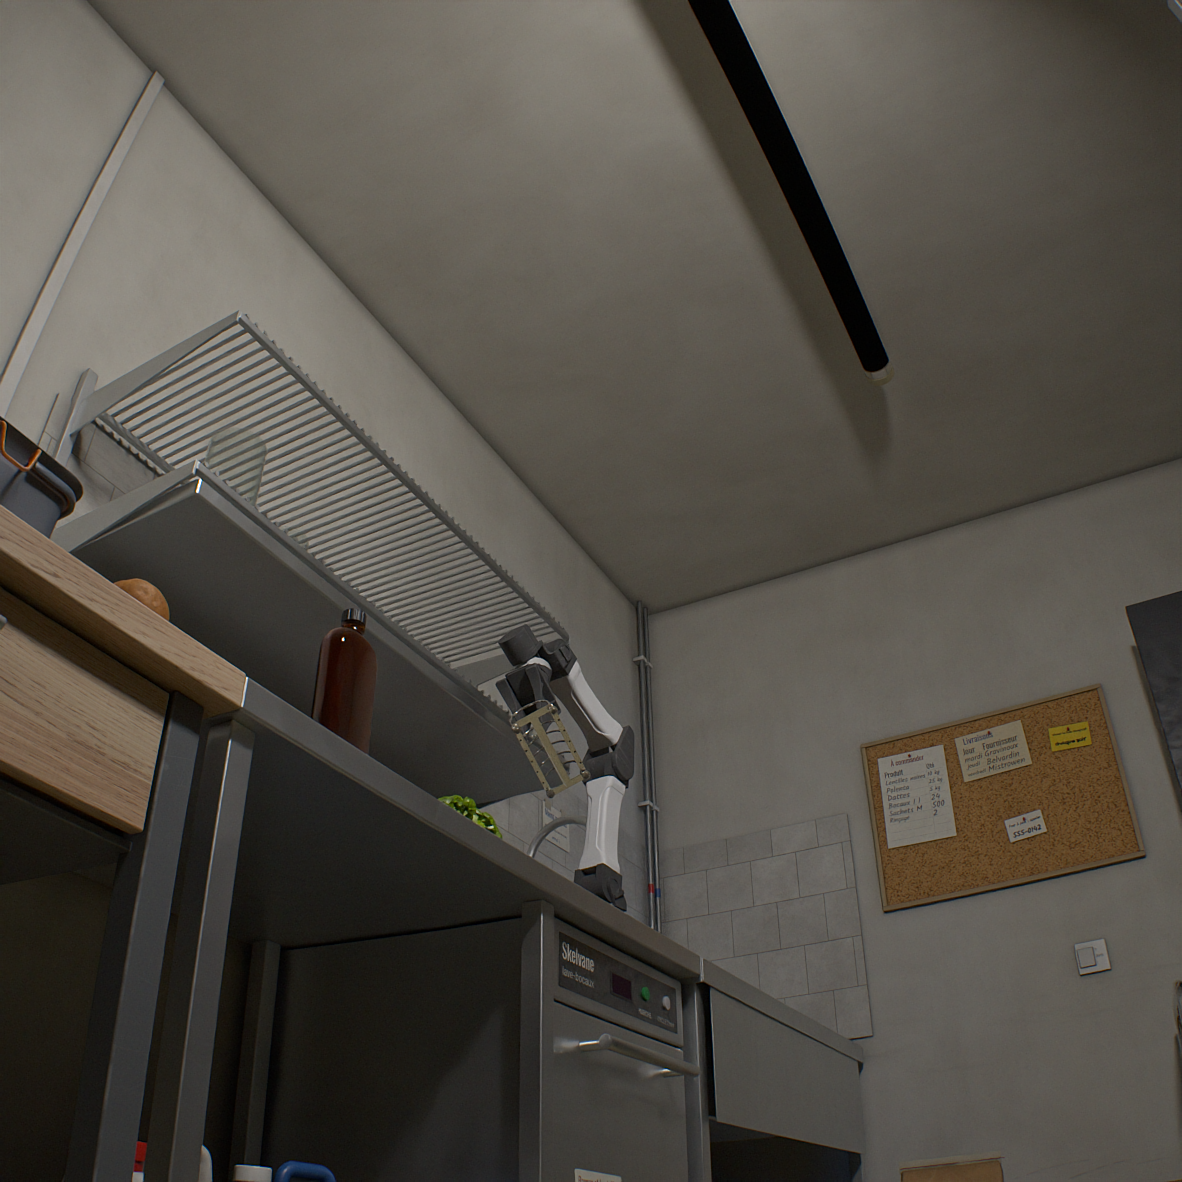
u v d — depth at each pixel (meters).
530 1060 1.399
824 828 3.242
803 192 2.343
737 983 2.075
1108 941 2.661
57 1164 1.307
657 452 3.260
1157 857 2.704
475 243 2.602
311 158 2.377
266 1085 1.622
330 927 1.663
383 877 1.454
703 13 1.984
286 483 1.951
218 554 1.516
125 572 1.551
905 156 2.372
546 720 1.906
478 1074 1.480
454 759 2.074
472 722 1.945
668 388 3.033
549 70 2.204
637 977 1.769
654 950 1.768
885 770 3.231
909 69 2.180
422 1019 1.572
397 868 1.422
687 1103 1.825
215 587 1.586
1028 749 3.033
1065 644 3.150
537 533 3.366
